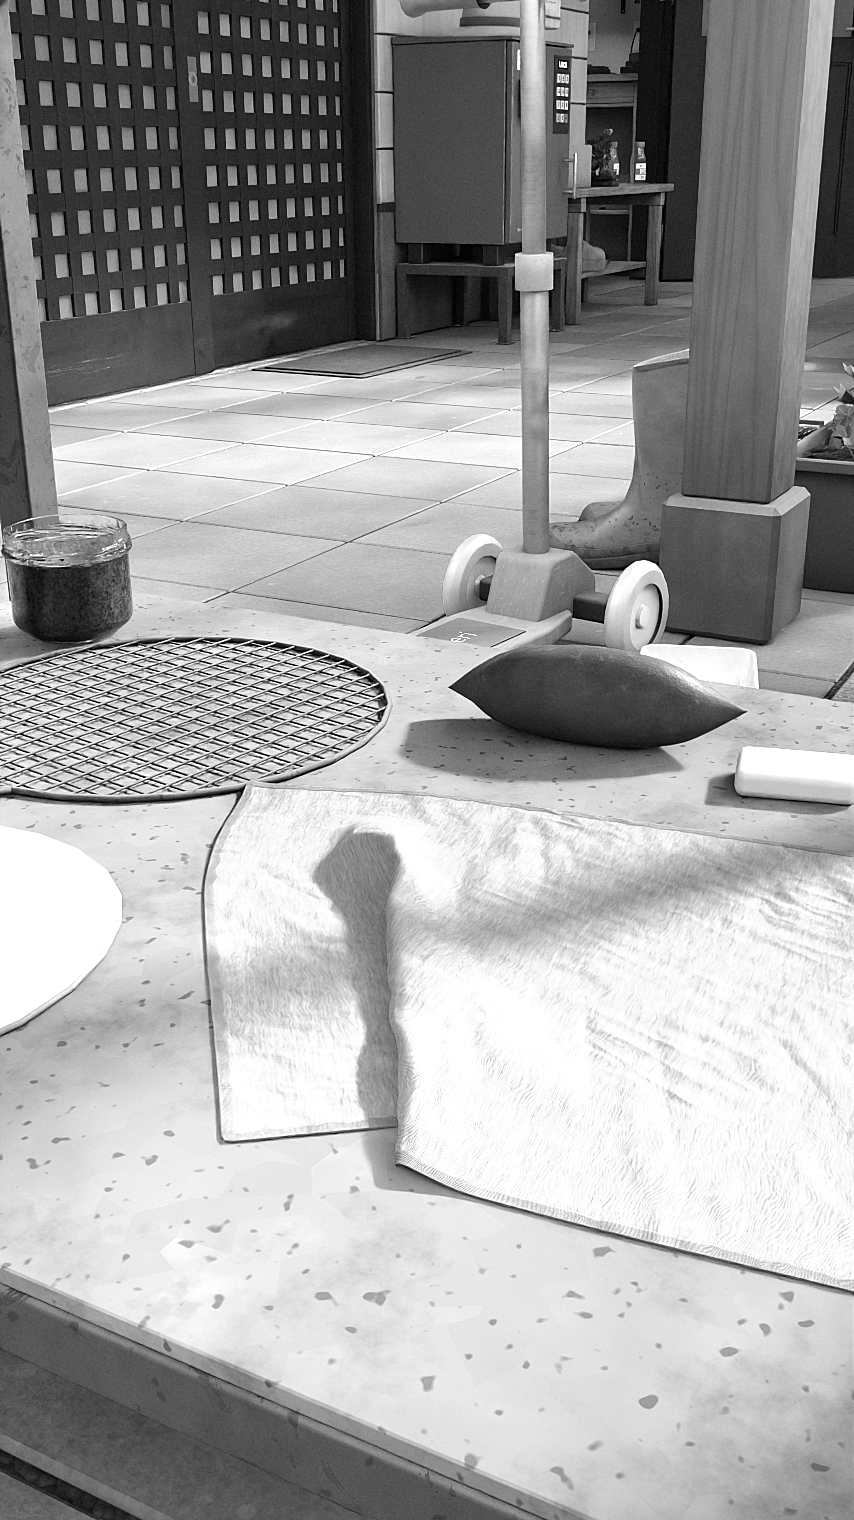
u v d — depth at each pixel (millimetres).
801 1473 361
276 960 591
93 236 3385
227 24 3738
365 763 784
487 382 3694
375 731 818
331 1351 399
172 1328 408
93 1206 455
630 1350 399
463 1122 482
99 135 3355
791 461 1723
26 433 1066
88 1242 440
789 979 574
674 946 599
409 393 3535
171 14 3486
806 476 1879
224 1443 405
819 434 2042
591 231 7284
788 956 591
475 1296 418
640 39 6224
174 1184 465
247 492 2516
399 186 4402
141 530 2269
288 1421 388
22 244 1031
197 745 810
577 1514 351
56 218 3282
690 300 5677
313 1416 386
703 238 1605
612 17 6894
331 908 631
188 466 2732
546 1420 377
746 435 1656
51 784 761
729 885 648
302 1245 438
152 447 2910
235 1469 648
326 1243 439
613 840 691
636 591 1585
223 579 2005
